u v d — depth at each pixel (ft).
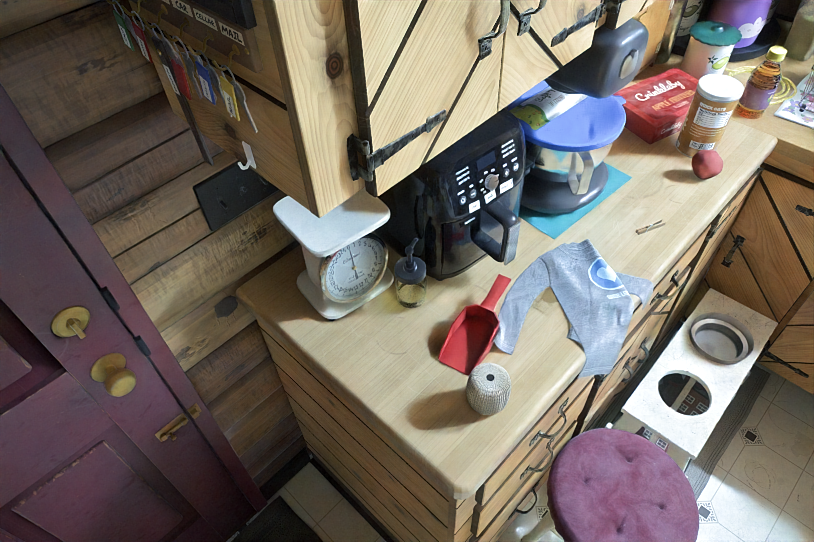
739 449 6.187
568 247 4.147
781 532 5.631
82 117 2.684
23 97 2.459
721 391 5.200
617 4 3.262
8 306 2.844
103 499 4.134
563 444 5.005
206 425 4.522
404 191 3.548
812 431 6.285
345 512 5.919
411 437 3.267
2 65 2.348
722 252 5.930
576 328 3.685
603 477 4.581
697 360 5.416
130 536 4.600
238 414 4.863
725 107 4.378
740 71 5.536
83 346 3.290
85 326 3.200
